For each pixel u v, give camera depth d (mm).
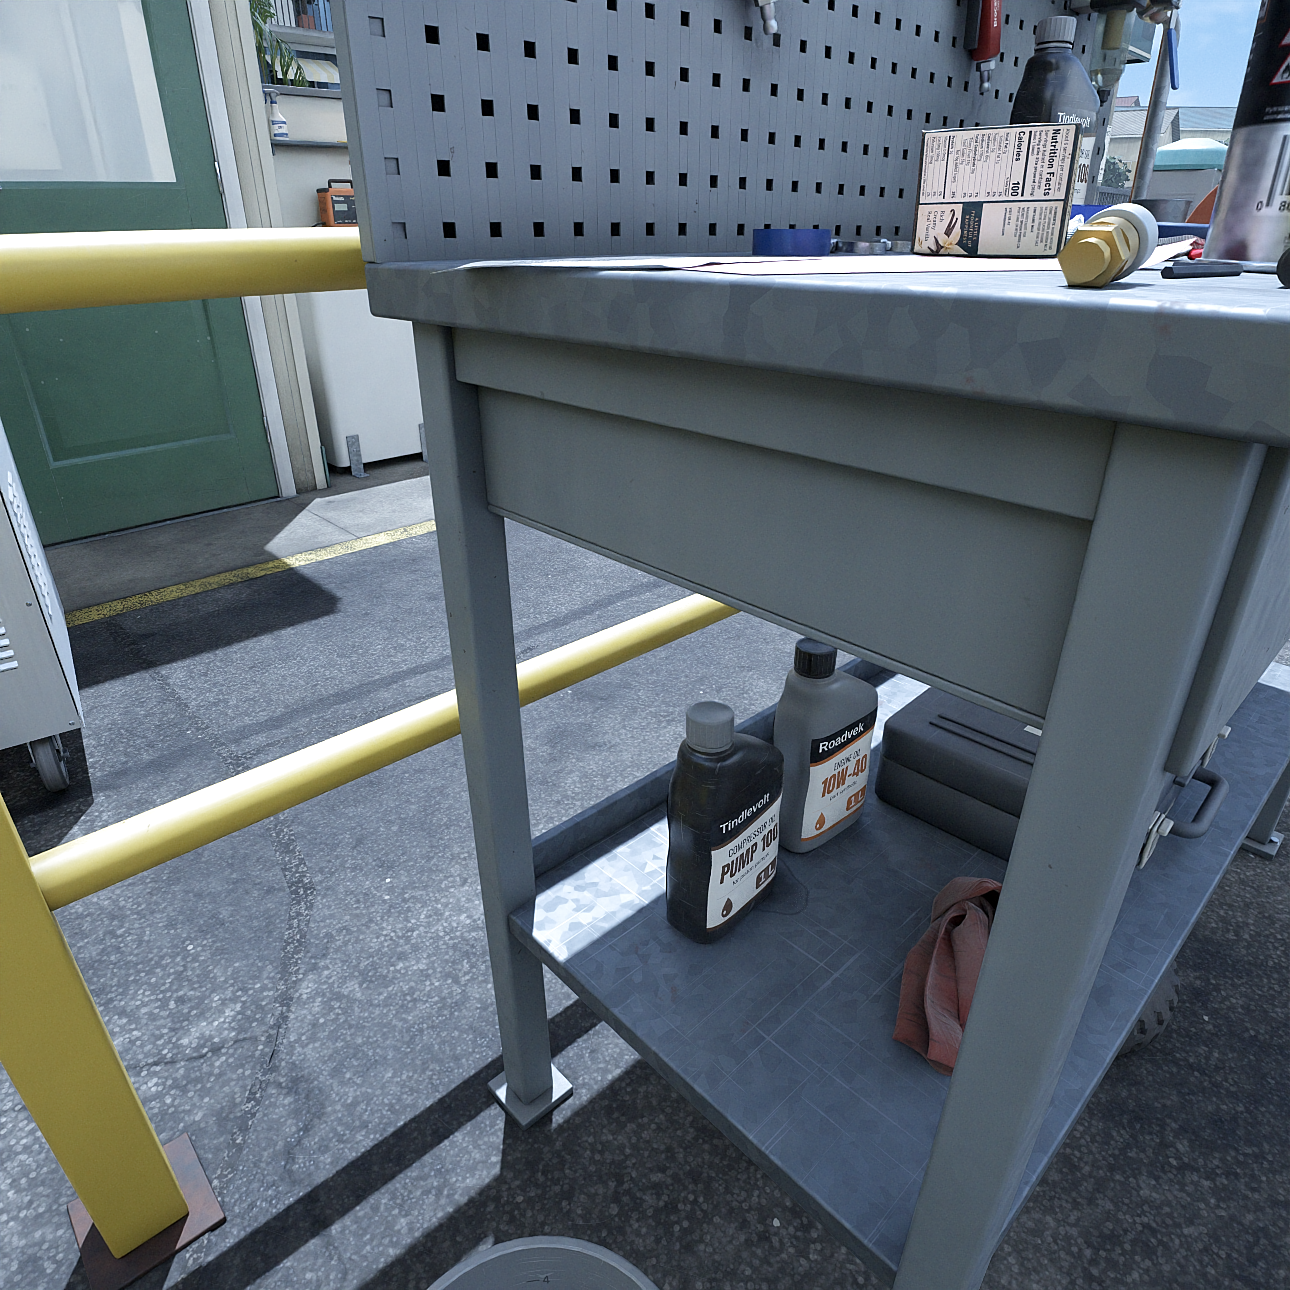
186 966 1081
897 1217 527
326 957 1101
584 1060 963
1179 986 972
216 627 2029
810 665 759
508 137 565
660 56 627
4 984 605
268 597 2195
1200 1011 1012
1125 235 273
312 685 1767
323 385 3118
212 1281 747
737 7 660
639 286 369
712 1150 865
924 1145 570
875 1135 577
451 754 1533
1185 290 274
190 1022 1003
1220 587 271
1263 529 262
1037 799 324
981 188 592
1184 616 264
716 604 1085
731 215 731
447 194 549
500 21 534
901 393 322
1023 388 260
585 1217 804
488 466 590
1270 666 1202
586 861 837
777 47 703
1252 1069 937
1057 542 311
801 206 789
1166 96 1142
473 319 471
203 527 2718
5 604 1247
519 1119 885
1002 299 257
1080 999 359
